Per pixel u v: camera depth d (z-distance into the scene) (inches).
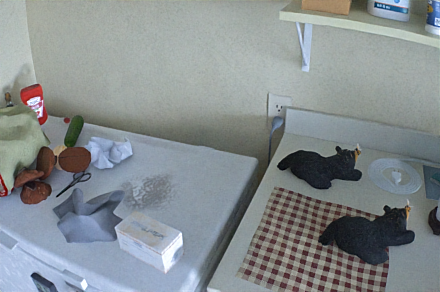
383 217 27.97
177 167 40.51
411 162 37.35
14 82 50.54
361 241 25.94
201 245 30.81
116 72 48.34
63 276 28.69
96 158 40.14
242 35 39.62
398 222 26.68
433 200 31.75
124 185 37.75
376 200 32.29
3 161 34.12
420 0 30.38
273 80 41.00
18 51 49.78
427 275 24.13
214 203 35.45
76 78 51.57
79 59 49.58
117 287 26.96
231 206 35.25
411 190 33.00
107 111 52.46
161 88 47.01
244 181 38.49
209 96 45.06
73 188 37.15
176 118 48.53
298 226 29.82
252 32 39.03
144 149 43.61
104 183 37.99
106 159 39.57
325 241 27.34
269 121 43.56
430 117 35.96
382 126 37.90
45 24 48.70
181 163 41.15
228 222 34.52
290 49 38.47
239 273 25.78
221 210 34.60
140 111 50.17
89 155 39.31
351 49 35.97
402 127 37.55
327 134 40.89
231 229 36.36
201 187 37.55
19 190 36.49
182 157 42.16
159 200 35.77
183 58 43.68
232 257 27.16
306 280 25.02
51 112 57.43
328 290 24.11
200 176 39.12
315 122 40.72
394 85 36.00
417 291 22.98
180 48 43.14
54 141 45.31
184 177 38.97
